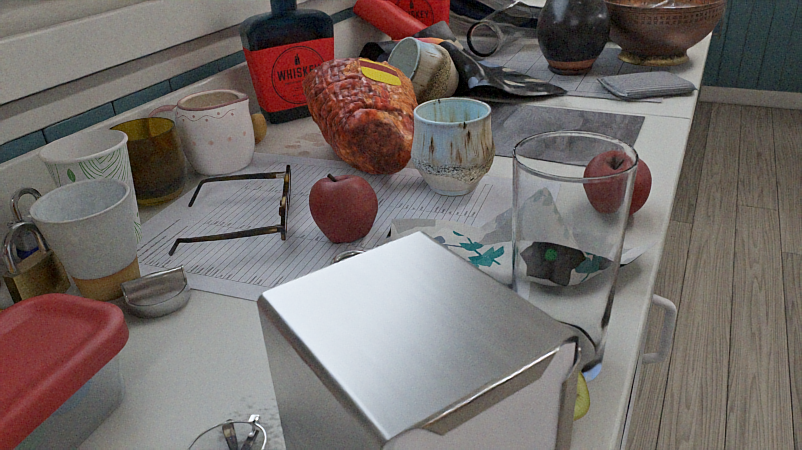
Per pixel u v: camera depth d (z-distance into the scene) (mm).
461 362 262
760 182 2663
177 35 843
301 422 314
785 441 1496
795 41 3239
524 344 269
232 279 584
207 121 748
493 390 250
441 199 702
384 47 996
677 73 1060
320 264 599
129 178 623
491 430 263
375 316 292
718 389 1653
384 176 764
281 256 615
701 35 1044
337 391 253
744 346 1790
